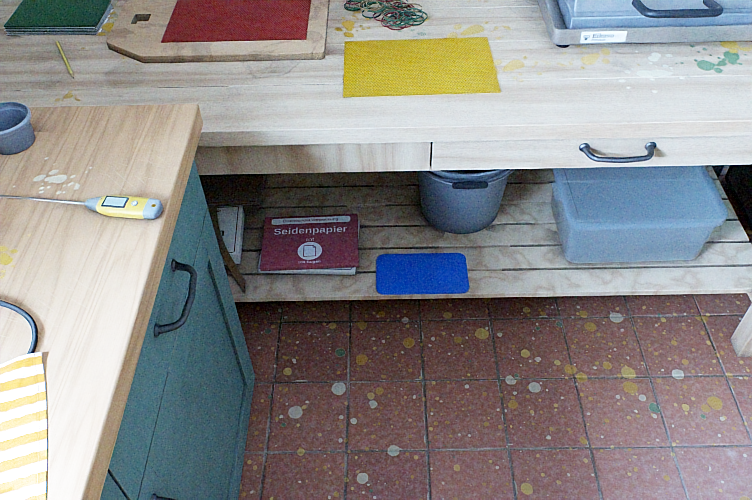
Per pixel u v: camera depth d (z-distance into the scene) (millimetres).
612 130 1253
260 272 1828
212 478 1351
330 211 1984
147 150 1089
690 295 2013
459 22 1494
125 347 834
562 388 1811
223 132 1252
